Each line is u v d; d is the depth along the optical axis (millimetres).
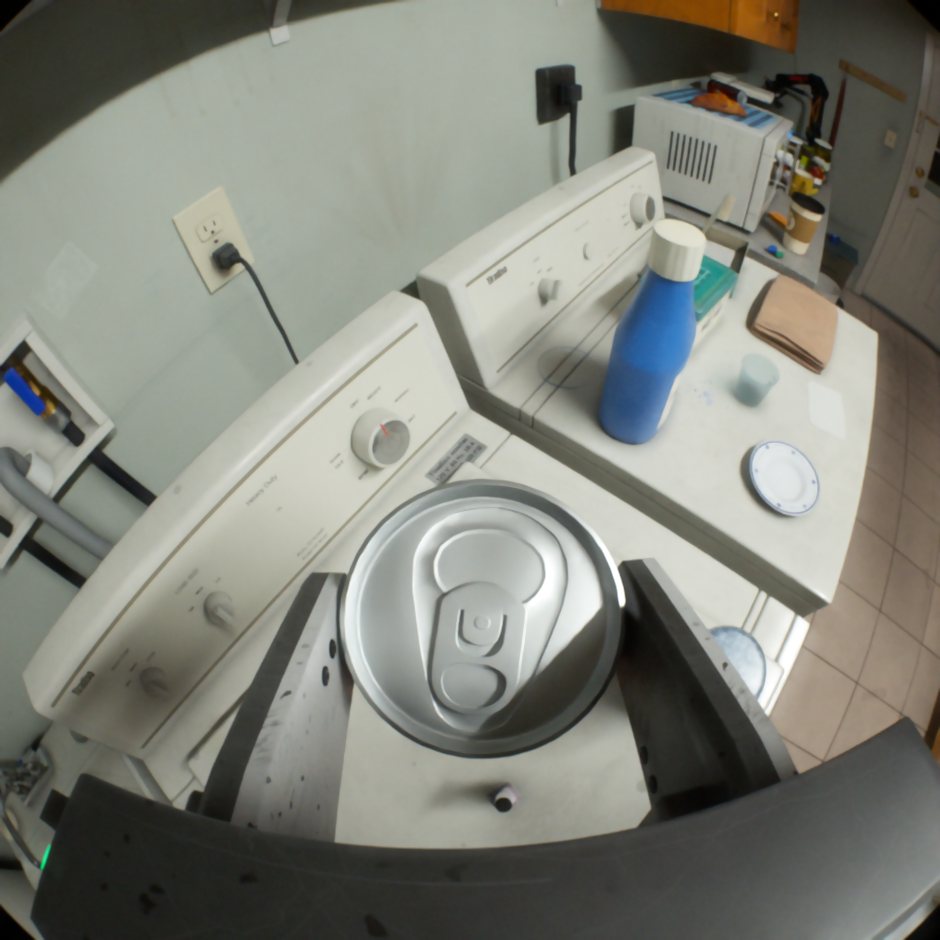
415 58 457
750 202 812
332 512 529
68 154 226
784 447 548
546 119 709
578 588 84
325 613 75
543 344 703
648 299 445
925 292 1670
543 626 82
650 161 779
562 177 903
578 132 843
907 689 978
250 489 439
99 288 343
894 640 1096
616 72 795
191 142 331
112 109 233
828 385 617
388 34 401
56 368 308
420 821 356
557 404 637
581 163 927
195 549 410
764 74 1509
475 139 646
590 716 400
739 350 670
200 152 347
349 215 564
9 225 213
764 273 788
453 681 79
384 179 569
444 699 76
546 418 626
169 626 405
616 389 528
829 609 1225
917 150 1096
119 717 370
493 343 632
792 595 487
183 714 440
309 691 61
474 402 712
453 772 383
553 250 655
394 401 542
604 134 924
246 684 463
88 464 426
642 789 351
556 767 376
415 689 78
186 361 488
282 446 452
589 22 617
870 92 1074
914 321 1866
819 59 1160
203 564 421
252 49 301
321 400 469
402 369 534
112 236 324
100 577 364
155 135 293
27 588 389
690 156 828
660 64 906
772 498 511
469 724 76
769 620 444
